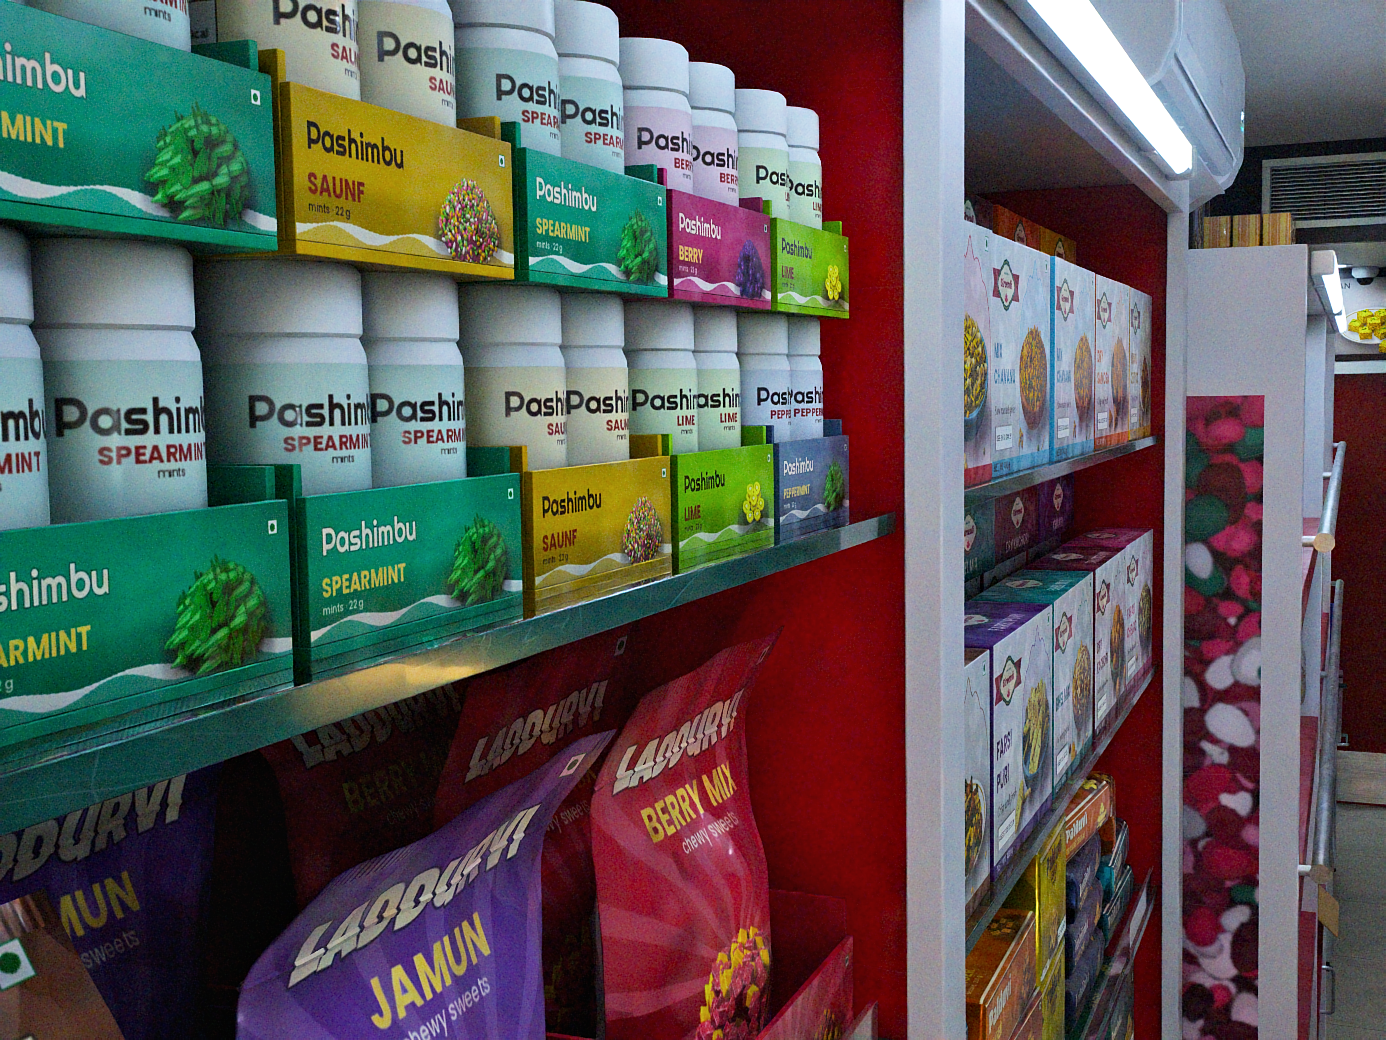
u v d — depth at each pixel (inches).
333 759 26.73
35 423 11.26
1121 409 59.42
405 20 15.68
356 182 14.37
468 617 16.32
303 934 16.26
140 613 11.87
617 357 20.03
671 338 21.90
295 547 13.84
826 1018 28.01
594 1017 27.36
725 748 28.03
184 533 12.30
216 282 14.22
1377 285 267.92
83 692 11.36
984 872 38.38
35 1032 13.78
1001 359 39.47
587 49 19.44
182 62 12.23
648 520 20.42
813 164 27.19
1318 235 212.11
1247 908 71.29
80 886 21.33
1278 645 69.94
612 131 19.76
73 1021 14.09
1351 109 186.34
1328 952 200.23
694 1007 24.99
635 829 24.45
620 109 19.97
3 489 10.94
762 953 26.68
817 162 27.33
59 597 11.14
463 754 24.66
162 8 12.30
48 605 11.05
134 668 11.83
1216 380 70.02
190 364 12.68
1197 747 71.53
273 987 16.33
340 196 14.15
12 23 10.70
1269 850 70.76
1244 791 70.93
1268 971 71.20
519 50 17.81
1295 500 69.22
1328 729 97.47
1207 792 71.52
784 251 25.15
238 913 26.95
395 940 18.32
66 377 12.01
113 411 12.14
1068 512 69.14
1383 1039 179.90
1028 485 41.40
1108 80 41.25
